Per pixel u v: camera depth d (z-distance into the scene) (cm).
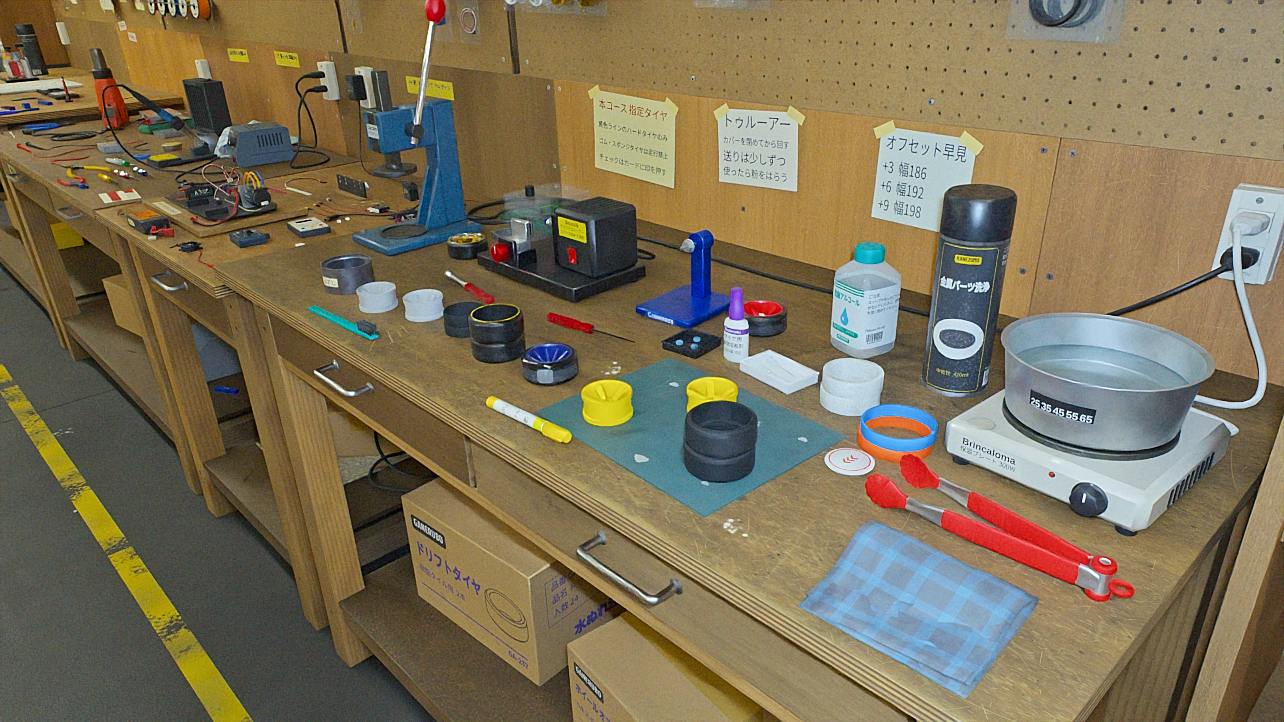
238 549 201.4
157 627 178.8
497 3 162.3
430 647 148.3
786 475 76.8
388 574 168.1
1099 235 97.1
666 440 82.7
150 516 214.8
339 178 192.1
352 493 191.9
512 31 163.0
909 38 105.8
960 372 87.7
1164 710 101.1
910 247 114.8
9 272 391.3
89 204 189.4
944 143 106.6
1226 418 83.4
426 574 154.6
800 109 120.5
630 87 143.6
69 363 299.6
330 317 113.1
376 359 102.1
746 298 116.0
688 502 73.3
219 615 181.3
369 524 208.3
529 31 158.0
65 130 275.5
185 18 282.4
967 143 104.4
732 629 72.0
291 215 173.8
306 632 175.7
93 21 359.0
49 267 287.6
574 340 105.2
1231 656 65.5
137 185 204.6
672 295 114.3
